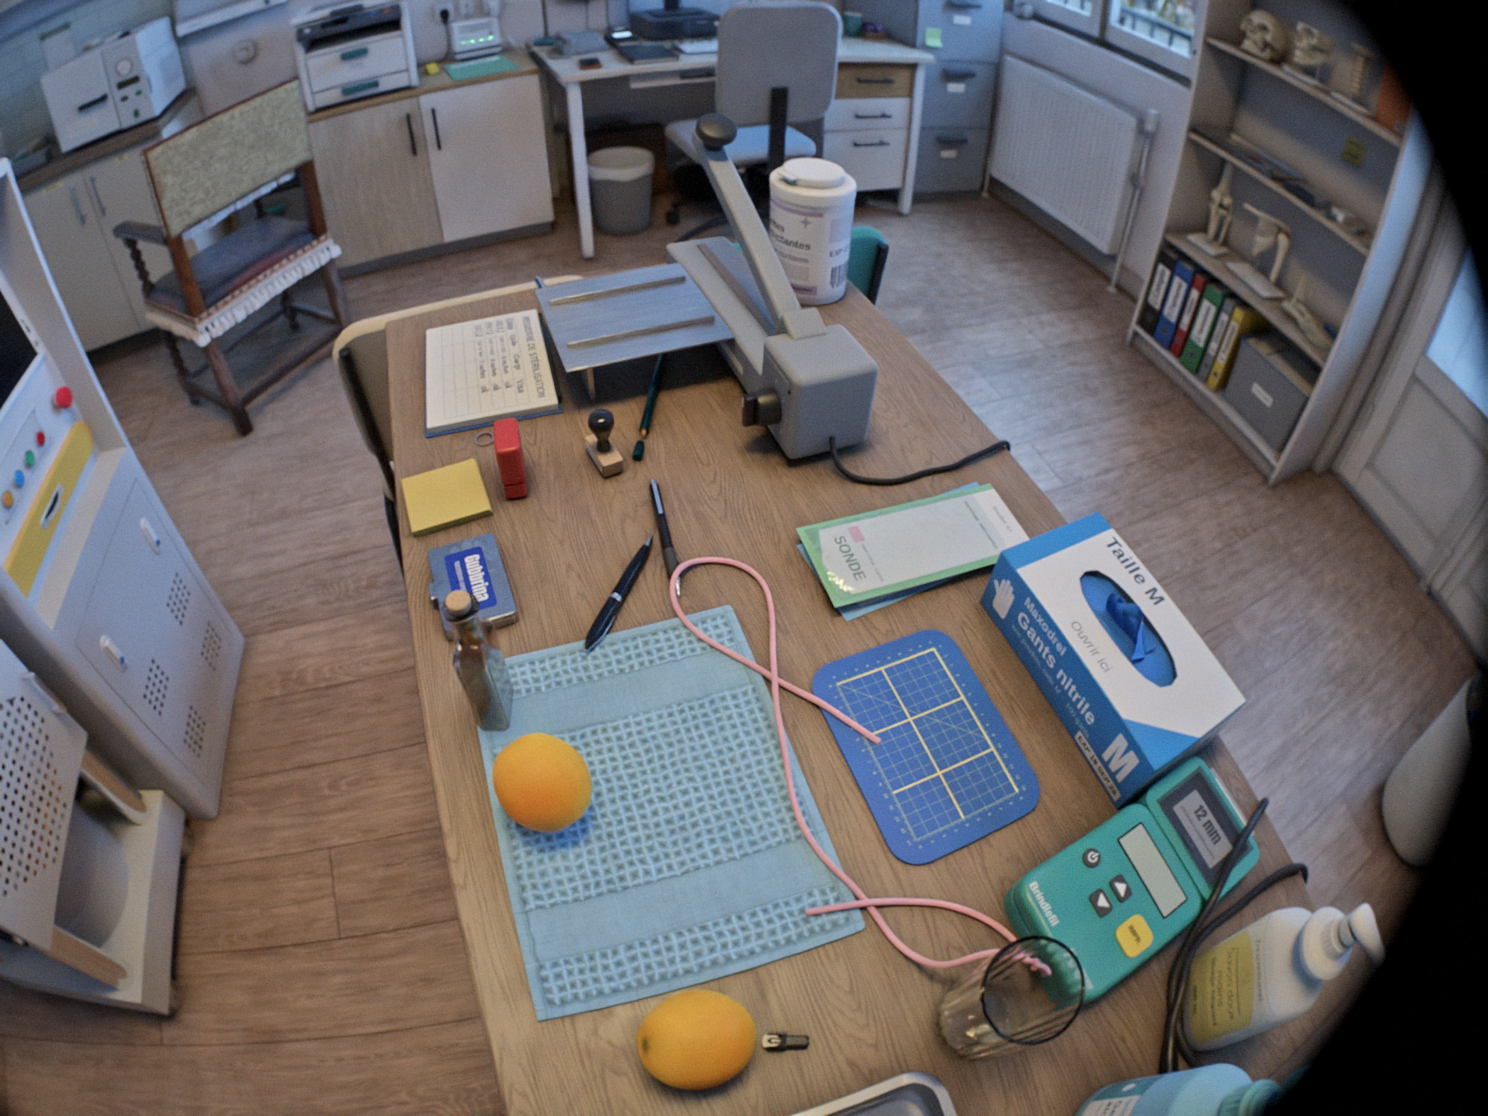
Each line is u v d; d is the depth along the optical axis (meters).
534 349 0.907
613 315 0.861
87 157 2.083
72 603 1.023
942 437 0.778
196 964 1.141
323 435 2.233
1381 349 1.501
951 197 3.249
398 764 1.473
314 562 1.873
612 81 3.022
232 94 2.637
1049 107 2.614
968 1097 0.348
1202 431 2.042
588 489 0.752
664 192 3.311
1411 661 1.318
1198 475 1.904
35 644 0.934
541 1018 0.414
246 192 1.911
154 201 1.671
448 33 2.766
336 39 2.431
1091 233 2.641
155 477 2.158
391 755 1.488
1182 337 2.126
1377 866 0.980
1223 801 0.427
